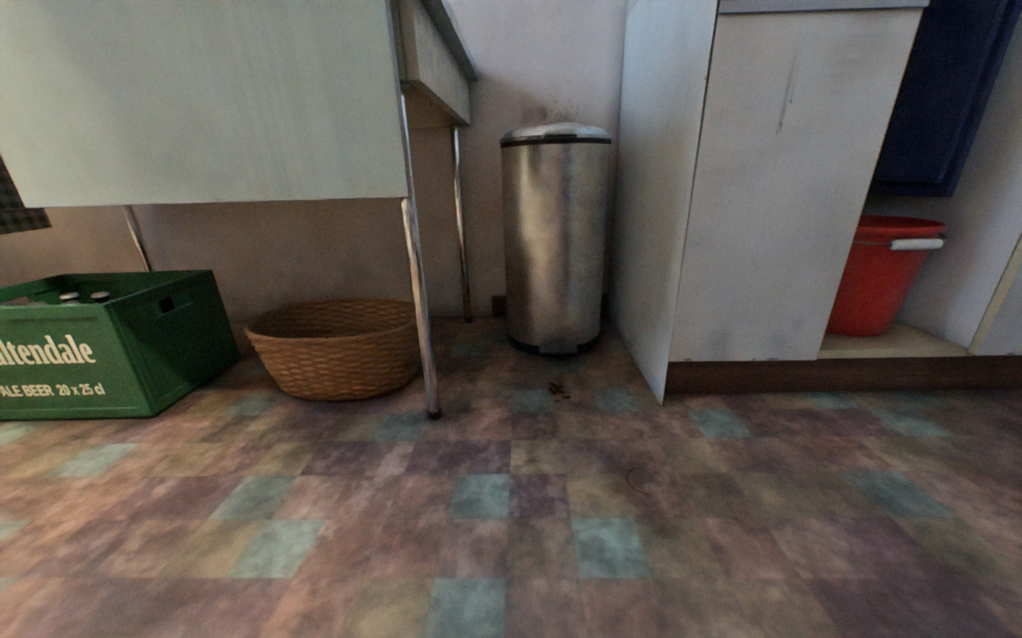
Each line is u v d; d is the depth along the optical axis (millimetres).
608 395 870
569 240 942
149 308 832
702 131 626
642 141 917
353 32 495
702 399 844
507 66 1089
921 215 865
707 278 716
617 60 1079
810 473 635
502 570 495
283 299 1365
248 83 519
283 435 768
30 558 531
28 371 794
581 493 609
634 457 682
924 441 699
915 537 522
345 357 811
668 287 770
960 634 414
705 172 648
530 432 755
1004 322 736
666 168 769
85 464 705
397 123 533
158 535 559
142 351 815
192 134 544
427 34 618
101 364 788
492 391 900
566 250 951
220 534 558
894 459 659
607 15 1041
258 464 692
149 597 476
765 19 569
